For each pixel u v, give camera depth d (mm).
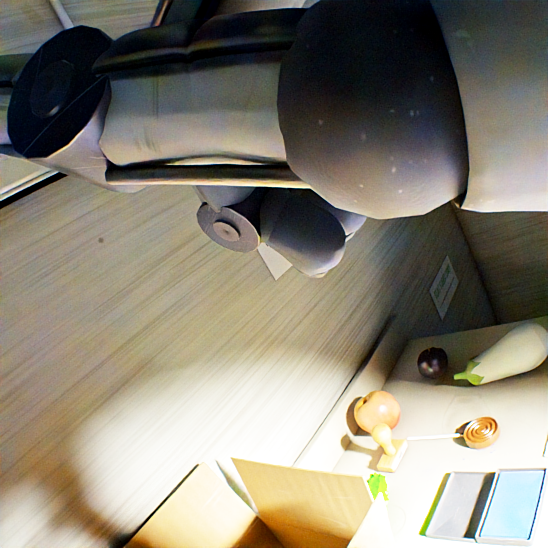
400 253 1036
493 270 1384
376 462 651
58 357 461
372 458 665
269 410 654
